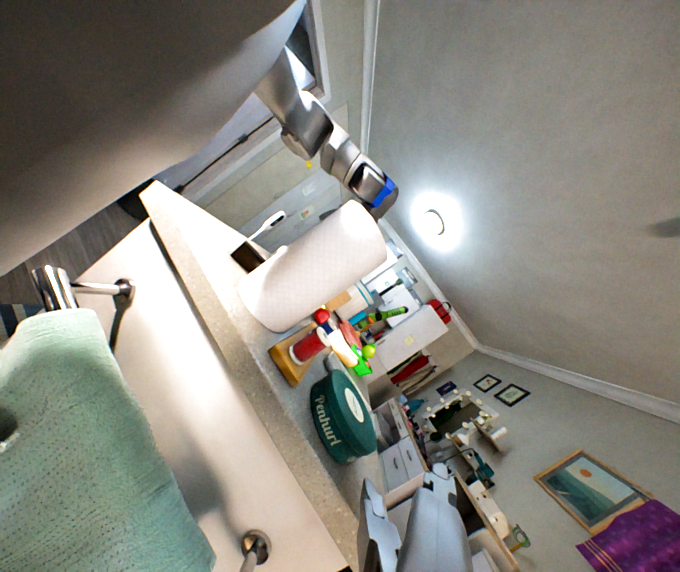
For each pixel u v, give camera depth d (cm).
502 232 142.4
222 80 5.7
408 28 110.3
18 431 15.4
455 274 235.7
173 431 21.9
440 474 15.9
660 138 61.8
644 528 68.4
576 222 98.1
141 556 12.6
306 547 19.0
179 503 15.6
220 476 20.8
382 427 204.5
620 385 127.0
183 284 23.2
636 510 73.1
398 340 262.7
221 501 20.5
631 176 72.6
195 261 20.9
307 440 18.2
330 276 24.4
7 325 50.7
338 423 20.0
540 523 101.6
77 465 13.9
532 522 103.9
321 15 109.4
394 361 261.1
